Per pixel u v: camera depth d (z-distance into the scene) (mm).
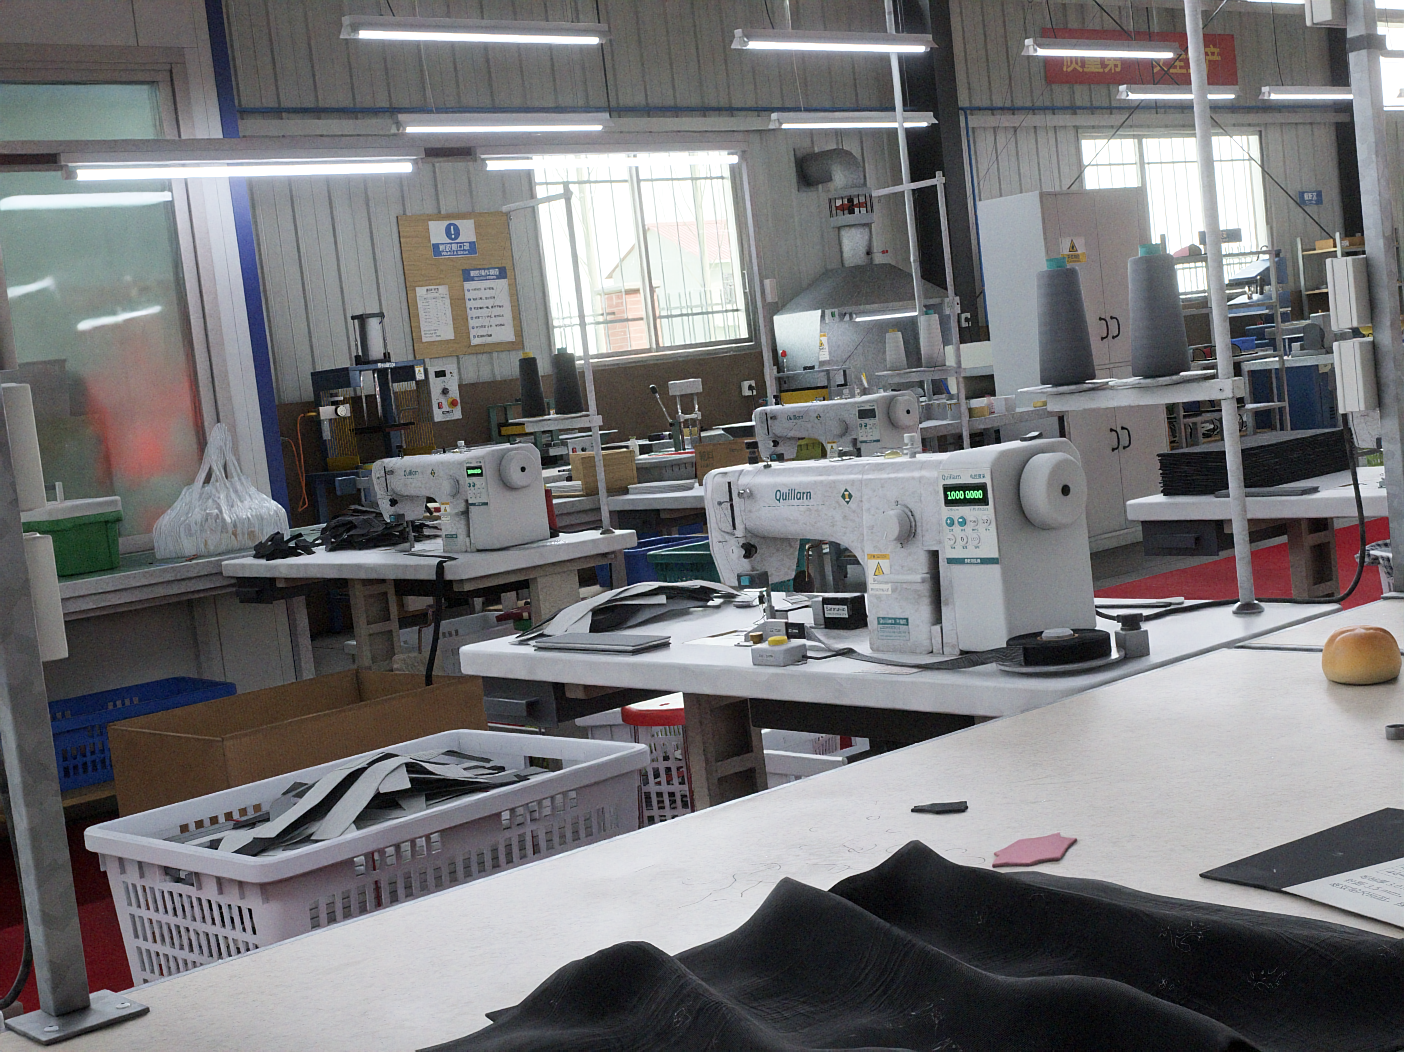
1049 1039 962
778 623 2629
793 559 2712
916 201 13162
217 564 5405
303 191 10178
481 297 10874
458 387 10620
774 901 1189
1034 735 1794
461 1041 1112
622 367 11361
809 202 12551
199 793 4019
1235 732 1710
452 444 10591
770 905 1187
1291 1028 995
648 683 2608
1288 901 1213
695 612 3063
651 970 1101
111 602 5236
